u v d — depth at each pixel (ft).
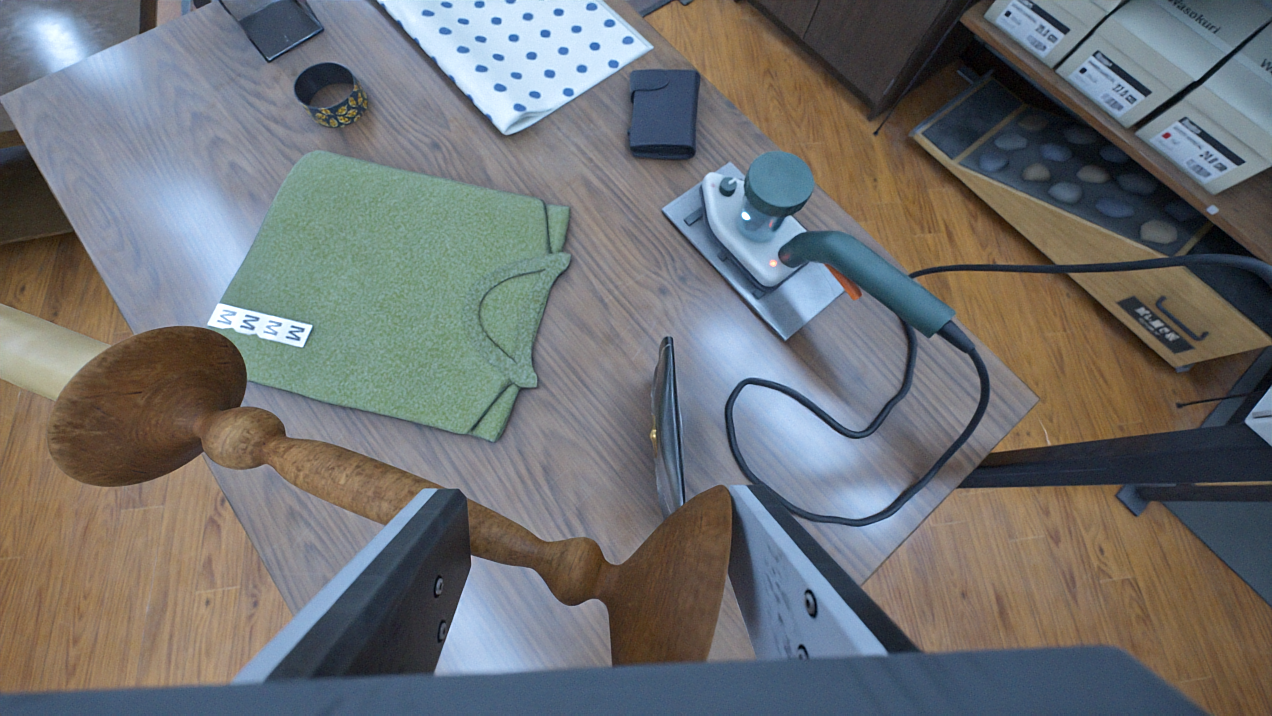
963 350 1.113
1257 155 3.092
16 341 0.346
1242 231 3.294
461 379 1.373
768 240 1.456
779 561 0.241
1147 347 4.456
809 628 0.206
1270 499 3.192
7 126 2.932
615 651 0.306
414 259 1.480
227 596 3.516
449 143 1.650
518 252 1.506
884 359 1.488
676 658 0.253
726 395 1.431
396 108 1.683
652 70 1.673
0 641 3.371
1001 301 4.529
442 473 1.328
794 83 5.201
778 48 5.340
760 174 1.268
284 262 1.456
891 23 4.264
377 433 1.352
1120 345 4.450
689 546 0.294
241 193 1.557
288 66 1.716
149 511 3.660
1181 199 4.058
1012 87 5.191
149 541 3.600
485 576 1.257
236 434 0.337
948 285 4.554
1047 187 4.356
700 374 1.447
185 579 3.536
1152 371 4.387
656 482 1.347
